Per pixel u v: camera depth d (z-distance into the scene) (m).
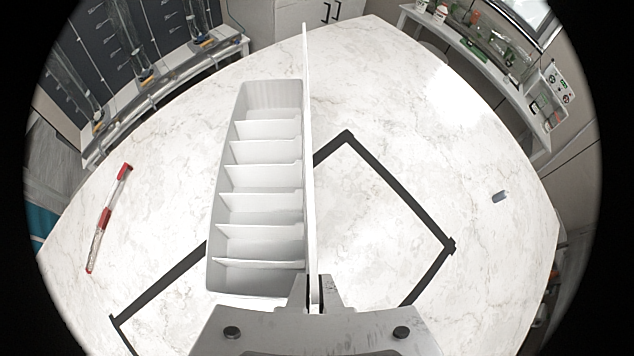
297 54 0.581
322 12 0.944
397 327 0.059
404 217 0.419
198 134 0.450
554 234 0.431
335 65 0.574
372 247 0.391
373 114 0.514
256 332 0.059
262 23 0.875
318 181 0.433
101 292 0.264
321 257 0.377
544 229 0.436
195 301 0.316
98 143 0.628
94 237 0.300
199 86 0.507
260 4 0.777
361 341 0.056
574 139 0.646
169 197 0.388
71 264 0.260
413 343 0.051
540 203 0.477
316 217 0.405
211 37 0.910
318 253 0.379
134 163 0.406
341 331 0.062
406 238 0.402
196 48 0.863
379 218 0.414
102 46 0.503
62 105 0.459
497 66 0.906
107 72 0.631
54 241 0.262
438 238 0.406
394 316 0.067
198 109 0.477
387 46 0.654
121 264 0.310
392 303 0.349
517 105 0.798
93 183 0.366
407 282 0.367
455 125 0.540
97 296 0.255
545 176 1.113
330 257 0.378
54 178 0.981
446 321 0.330
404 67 0.613
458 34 0.977
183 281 0.328
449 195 0.449
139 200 0.375
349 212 0.414
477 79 1.331
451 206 0.438
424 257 0.388
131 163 0.404
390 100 0.541
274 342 0.055
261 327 0.062
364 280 0.365
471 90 0.633
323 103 0.511
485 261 0.388
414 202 0.434
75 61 0.407
